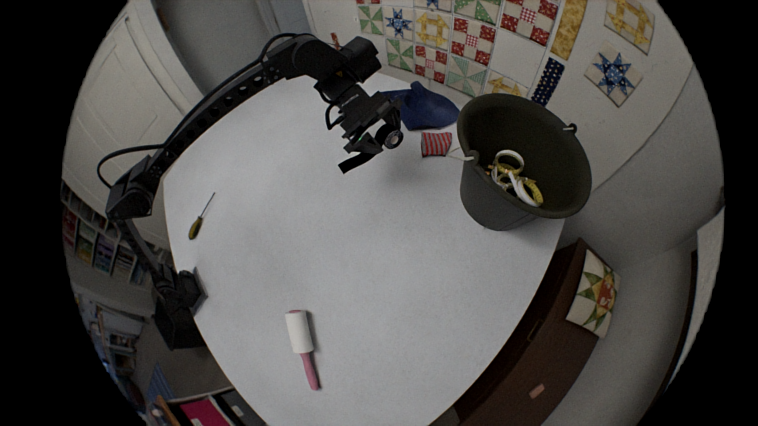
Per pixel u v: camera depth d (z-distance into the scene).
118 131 0.356
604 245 0.701
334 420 0.298
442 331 0.404
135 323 0.715
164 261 1.325
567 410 0.309
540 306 0.745
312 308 0.444
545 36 0.362
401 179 0.586
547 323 0.603
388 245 0.506
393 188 0.575
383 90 0.787
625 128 0.332
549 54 0.402
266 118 0.791
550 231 0.480
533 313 0.754
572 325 0.569
